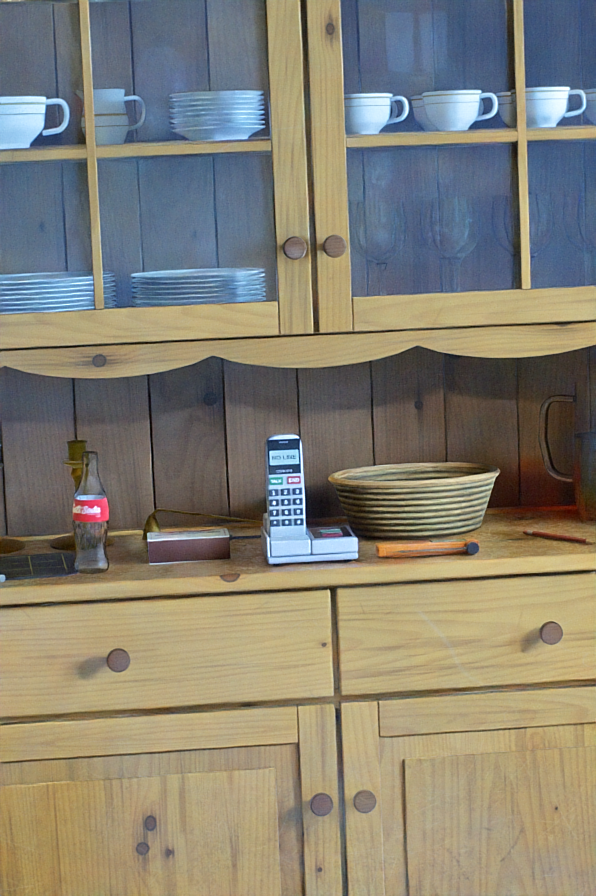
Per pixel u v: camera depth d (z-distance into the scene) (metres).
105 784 2.889
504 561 2.884
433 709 2.921
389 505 3.042
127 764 2.894
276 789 2.920
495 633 2.916
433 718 2.923
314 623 2.888
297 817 2.928
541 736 2.949
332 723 2.909
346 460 3.292
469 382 3.295
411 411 3.292
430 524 3.052
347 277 2.917
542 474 3.327
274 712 2.899
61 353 2.911
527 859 2.965
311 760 2.913
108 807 2.894
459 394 3.296
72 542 3.104
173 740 2.890
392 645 2.903
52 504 3.254
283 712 2.900
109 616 2.858
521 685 2.950
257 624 2.880
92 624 2.857
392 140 2.900
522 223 2.933
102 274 2.885
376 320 2.929
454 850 2.952
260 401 3.266
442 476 3.201
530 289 2.946
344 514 3.303
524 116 2.913
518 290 2.944
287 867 2.936
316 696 2.903
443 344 2.964
